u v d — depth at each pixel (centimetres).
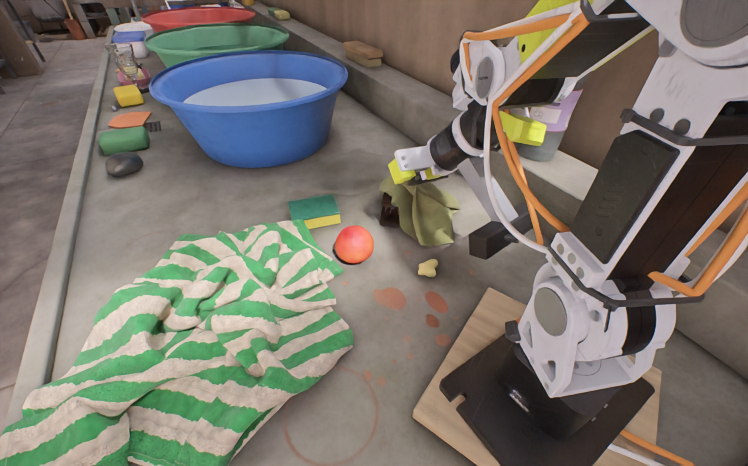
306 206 55.9
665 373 37.3
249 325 34.5
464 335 38.6
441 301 44.5
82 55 437.3
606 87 50.6
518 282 47.1
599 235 21.1
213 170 69.0
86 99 318.2
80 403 29.1
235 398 32.0
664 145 16.6
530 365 29.0
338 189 64.3
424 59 85.5
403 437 32.2
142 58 133.1
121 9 232.8
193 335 37.7
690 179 17.3
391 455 31.0
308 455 30.9
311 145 71.2
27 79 360.8
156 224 55.7
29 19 524.4
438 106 73.2
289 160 70.0
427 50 83.4
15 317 134.9
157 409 33.2
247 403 29.7
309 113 64.1
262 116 59.1
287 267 43.2
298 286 39.8
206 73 79.0
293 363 35.0
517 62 27.8
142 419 32.6
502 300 42.5
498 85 29.5
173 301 39.0
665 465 30.7
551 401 27.9
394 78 88.0
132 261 49.3
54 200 195.3
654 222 19.0
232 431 28.7
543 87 30.0
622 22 21.3
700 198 18.4
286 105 57.8
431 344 39.7
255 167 68.9
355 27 111.2
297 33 129.6
